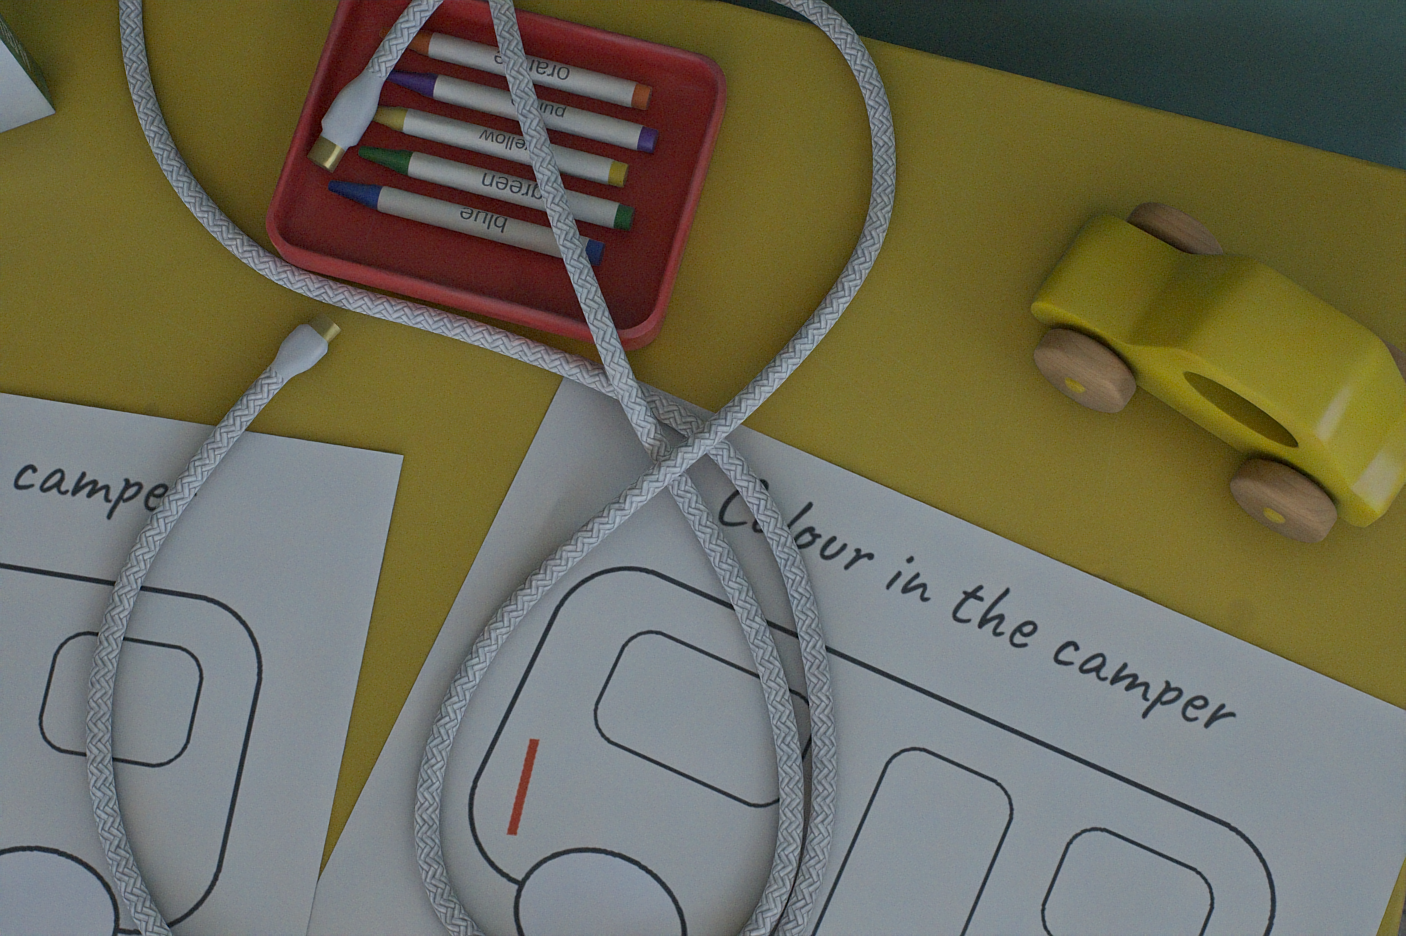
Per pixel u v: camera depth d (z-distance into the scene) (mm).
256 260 698
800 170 712
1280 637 674
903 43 816
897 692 670
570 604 678
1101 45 775
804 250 706
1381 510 651
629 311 698
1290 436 648
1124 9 745
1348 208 708
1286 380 630
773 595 678
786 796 656
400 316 694
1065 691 670
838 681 671
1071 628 675
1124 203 709
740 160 713
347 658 673
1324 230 706
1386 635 674
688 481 680
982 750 666
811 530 683
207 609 677
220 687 672
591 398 693
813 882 649
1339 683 670
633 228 705
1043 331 698
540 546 682
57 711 670
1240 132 715
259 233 708
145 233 709
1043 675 671
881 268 704
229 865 659
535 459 689
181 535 683
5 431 692
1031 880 656
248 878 658
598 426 691
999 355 697
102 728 662
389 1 720
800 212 709
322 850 659
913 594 678
